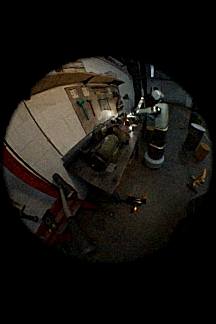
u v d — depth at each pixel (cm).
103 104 115.8
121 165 61.2
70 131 81.5
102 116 123.3
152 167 132.9
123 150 74.1
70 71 31.1
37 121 45.0
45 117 50.5
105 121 133.4
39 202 56.8
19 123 30.0
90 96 86.0
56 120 61.9
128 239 66.2
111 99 131.6
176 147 153.4
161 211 79.9
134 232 72.0
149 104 595.0
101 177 58.3
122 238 69.6
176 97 549.0
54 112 56.5
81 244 6.7
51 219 37.2
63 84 48.3
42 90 34.2
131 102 255.5
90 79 61.3
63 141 77.0
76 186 109.4
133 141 80.5
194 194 66.8
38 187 29.0
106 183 53.2
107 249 59.5
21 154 38.7
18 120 28.1
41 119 47.7
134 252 47.2
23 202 38.7
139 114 87.7
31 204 47.2
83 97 77.3
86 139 102.5
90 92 82.9
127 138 61.3
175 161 128.7
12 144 29.0
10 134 25.1
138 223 80.3
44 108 45.7
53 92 44.9
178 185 94.2
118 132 61.7
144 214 87.2
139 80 208.7
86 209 118.3
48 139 58.9
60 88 48.5
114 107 149.9
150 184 118.6
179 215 60.9
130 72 189.4
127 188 128.4
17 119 26.9
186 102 491.0
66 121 72.6
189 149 128.7
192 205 50.4
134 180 135.3
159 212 80.2
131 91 235.2
